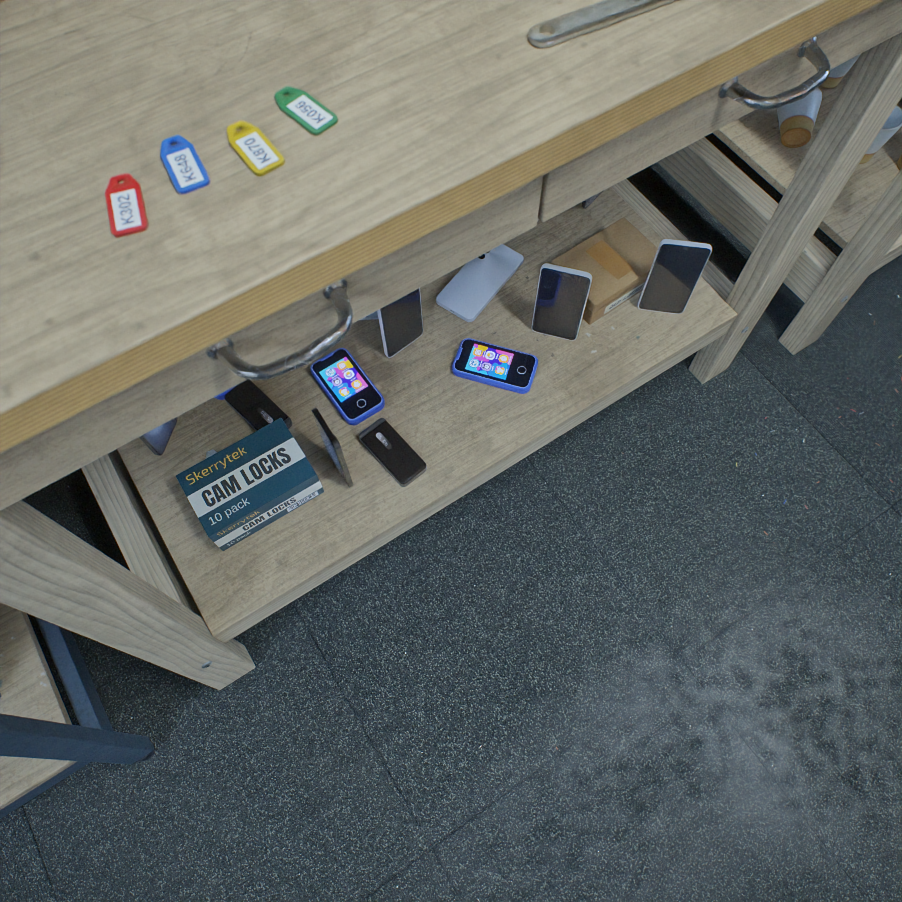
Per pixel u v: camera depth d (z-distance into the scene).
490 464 1.119
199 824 1.116
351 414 1.138
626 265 1.202
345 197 0.465
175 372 0.521
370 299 0.586
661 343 1.211
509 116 0.495
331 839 1.107
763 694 1.193
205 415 1.157
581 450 1.380
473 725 1.174
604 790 1.134
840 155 0.917
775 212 1.054
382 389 1.176
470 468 1.117
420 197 0.465
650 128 0.623
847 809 1.121
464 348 1.188
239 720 1.179
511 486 1.349
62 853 1.100
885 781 1.138
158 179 0.472
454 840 1.105
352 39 0.528
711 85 0.550
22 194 0.467
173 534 1.074
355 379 1.164
